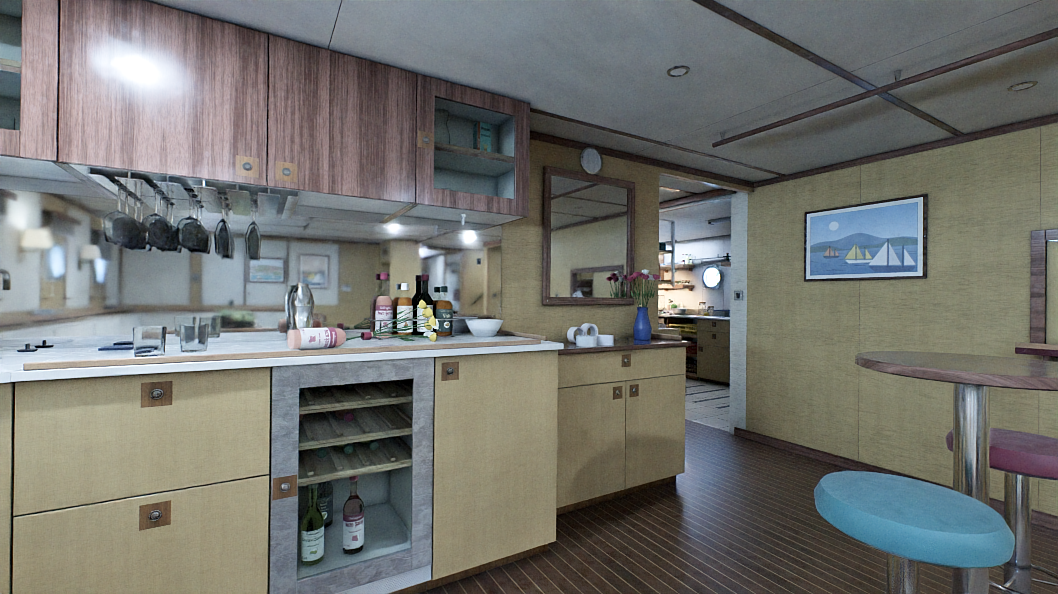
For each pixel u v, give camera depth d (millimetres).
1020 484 1431
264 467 1393
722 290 6599
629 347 2468
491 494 1790
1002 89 1999
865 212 2939
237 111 1572
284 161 1646
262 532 1390
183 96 1495
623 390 2477
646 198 3014
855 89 2013
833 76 1899
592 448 2368
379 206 1962
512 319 2495
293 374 1432
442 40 1663
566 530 2179
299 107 1671
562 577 1812
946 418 2592
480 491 1766
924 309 2683
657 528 2207
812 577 1829
